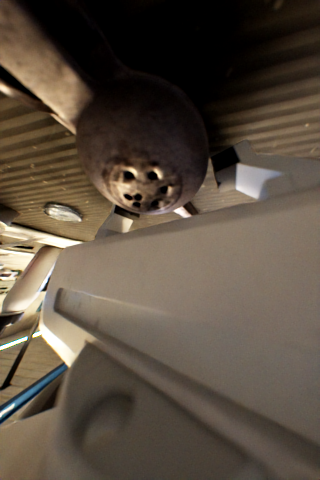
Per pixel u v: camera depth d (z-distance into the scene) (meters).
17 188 0.082
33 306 6.517
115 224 0.085
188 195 0.053
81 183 0.079
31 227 0.145
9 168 0.067
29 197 0.092
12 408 1.536
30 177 0.073
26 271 0.197
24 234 0.164
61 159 0.063
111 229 0.084
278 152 0.061
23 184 0.079
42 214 0.116
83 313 0.050
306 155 0.062
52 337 0.052
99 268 0.051
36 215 0.118
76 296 0.058
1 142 0.054
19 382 3.009
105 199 0.095
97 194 0.089
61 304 0.064
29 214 0.116
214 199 0.097
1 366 3.576
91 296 0.052
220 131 0.051
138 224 0.141
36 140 0.054
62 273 0.072
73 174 0.072
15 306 0.173
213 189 0.086
